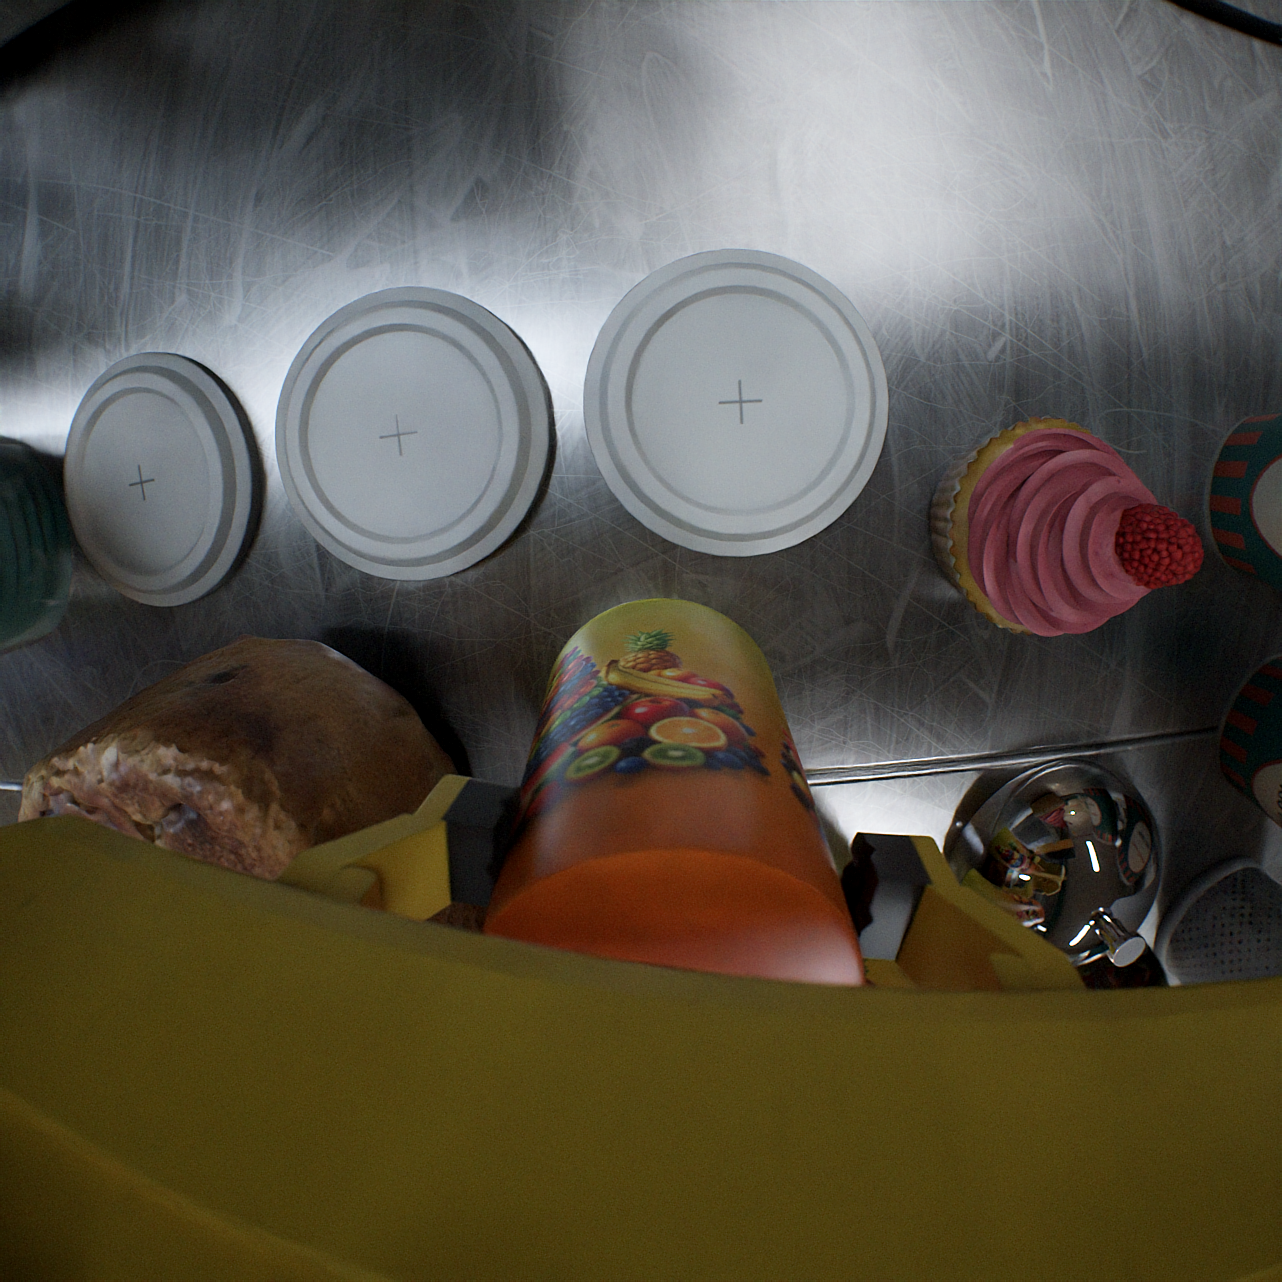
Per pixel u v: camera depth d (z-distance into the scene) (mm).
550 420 183
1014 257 163
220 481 182
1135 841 181
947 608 197
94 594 207
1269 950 177
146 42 144
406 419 178
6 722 228
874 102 151
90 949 51
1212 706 203
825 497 178
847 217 163
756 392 172
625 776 101
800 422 174
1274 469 145
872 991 61
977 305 168
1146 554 118
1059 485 137
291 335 179
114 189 162
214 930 58
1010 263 163
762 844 87
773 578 197
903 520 190
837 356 167
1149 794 215
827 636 202
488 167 163
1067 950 185
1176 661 199
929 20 140
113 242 168
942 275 166
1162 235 155
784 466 178
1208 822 219
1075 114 145
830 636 202
